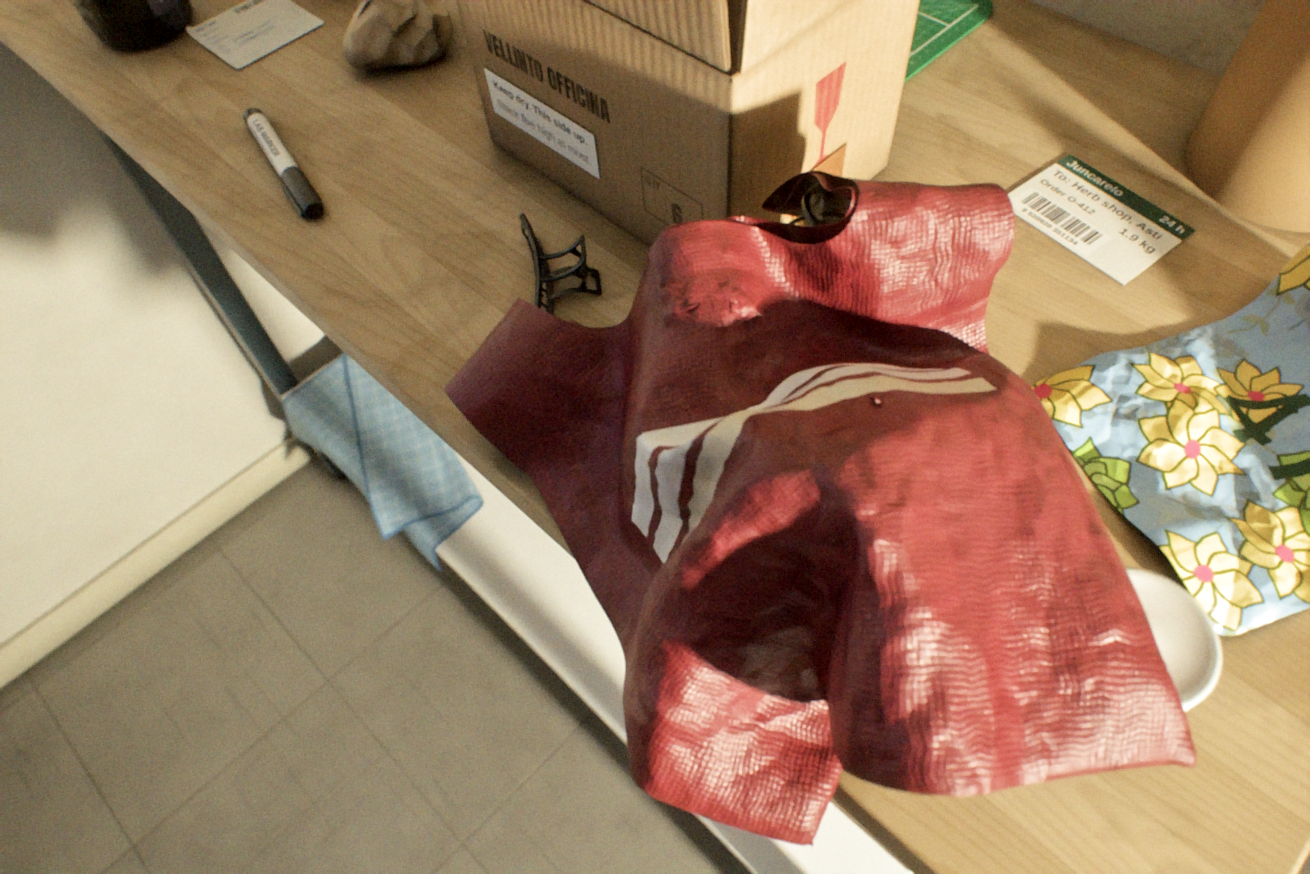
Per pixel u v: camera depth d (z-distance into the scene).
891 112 0.580
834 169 0.565
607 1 0.464
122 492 1.350
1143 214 0.584
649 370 0.400
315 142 0.674
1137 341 0.528
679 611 0.369
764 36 0.433
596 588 0.461
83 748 1.321
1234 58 0.561
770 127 0.486
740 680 0.383
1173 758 0.336
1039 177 0.609
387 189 0.640
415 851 1.218
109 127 0.708
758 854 0.960
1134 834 0.381
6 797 1.289
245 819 1.253
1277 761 0.394
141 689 1.367
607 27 0.479
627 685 0.414
